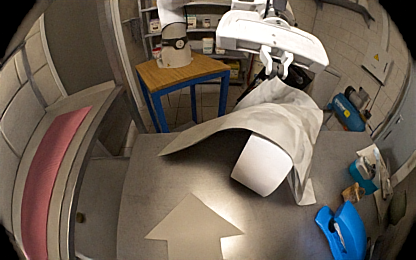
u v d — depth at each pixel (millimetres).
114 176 521
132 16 896
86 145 175
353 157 212
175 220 153
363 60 543
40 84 217
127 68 1182
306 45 139
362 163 152
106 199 449
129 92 334
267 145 112
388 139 339
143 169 198
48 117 236
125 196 168
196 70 513
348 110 912
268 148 112
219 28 159
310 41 140
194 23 1215
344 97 953
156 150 222
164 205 166
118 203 447
